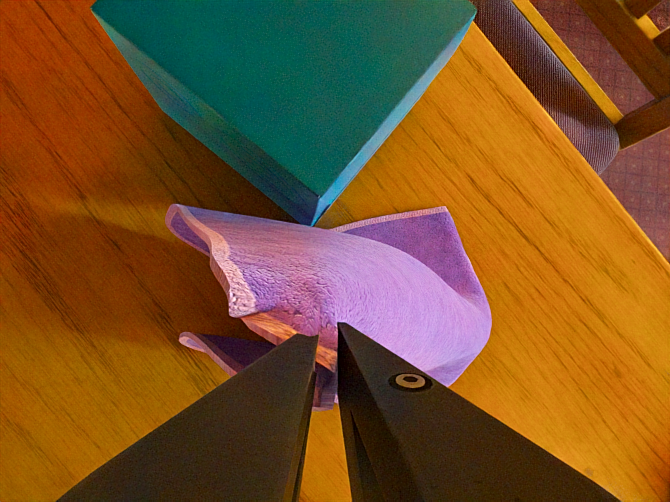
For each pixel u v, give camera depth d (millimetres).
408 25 228
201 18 220
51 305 327
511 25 674
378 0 228
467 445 62
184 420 63
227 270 100
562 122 666
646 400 359
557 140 364
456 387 347
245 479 53
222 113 219
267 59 222
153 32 218
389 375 80
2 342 323
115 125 337
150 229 335
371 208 349
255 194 343
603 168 685
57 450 322
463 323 268
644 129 671
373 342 93
